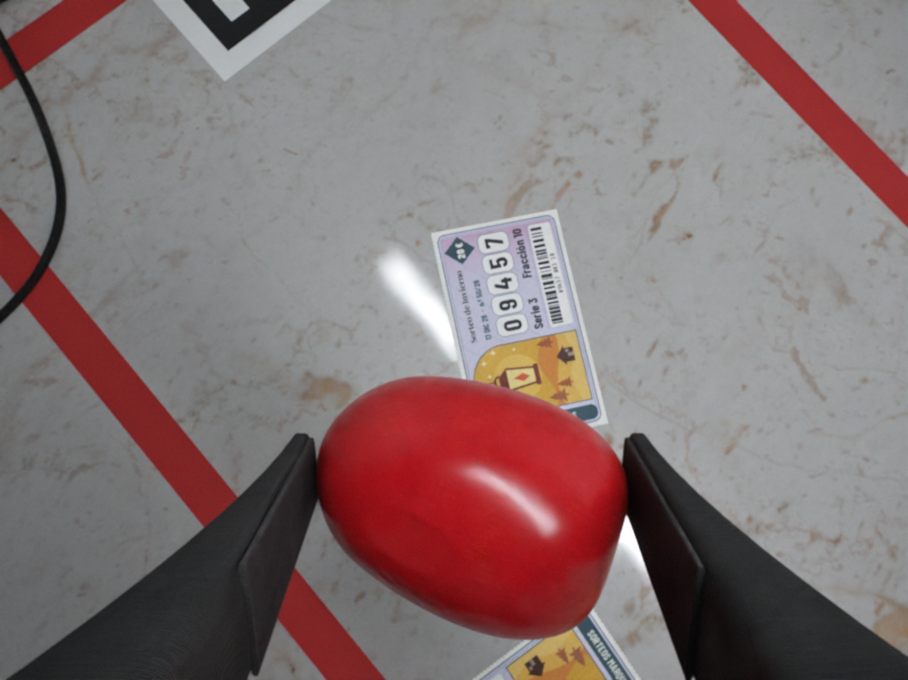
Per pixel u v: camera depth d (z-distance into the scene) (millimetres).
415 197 340
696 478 325
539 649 310
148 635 85
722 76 357
